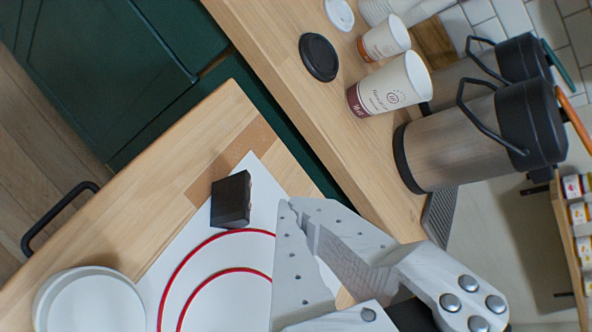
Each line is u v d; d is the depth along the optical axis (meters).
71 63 0.793
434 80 0.827
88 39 0.701
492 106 0.567
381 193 0.635
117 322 0.220
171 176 0.361
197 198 0.377
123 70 0.714
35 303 0.224
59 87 0.900
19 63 0.926
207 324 0.347
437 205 0.768
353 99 0.608
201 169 0.389
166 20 0.565
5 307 0.228
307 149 0.621
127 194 0.324
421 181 0.680
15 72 1.002
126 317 0.225
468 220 1.323
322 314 0.098
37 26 0.762
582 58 0.774
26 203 0.961
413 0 0.697
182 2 0.526
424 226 0.710
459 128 0.603
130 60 0.682
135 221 0.324
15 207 0.934
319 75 0.573
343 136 0.593
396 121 0.745
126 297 0.229
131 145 0.907
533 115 0.506
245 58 0.526
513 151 0.527
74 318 0.202
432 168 0.650
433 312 0.091
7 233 0.901
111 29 0.647
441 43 0.938
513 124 0.530
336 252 0.129
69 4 0.654
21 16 0.761
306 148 0.621
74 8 0.655
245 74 0.573
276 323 0.096
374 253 0.117
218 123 0.419
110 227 0.306
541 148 0.516
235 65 0.570
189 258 0.348
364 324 0.089
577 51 0.770
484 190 1.200
